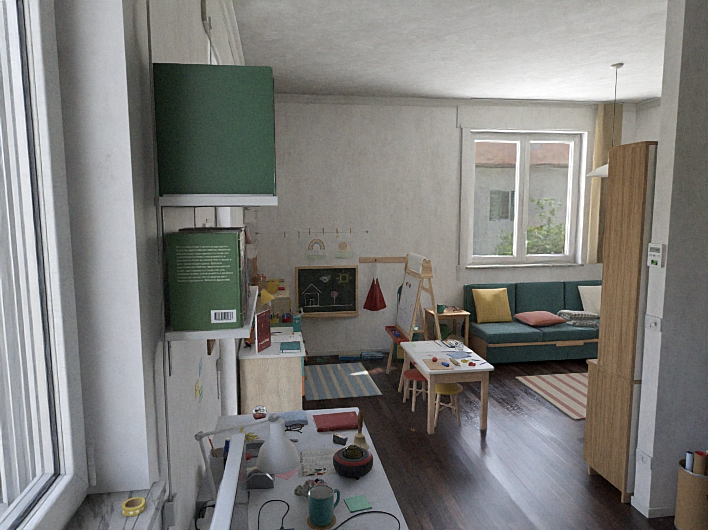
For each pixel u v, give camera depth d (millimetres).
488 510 2940
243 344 3860
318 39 3719
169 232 1401
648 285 2825
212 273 1281
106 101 1017
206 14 2161
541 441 3793
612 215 3023
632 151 2842
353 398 4656
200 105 1232
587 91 5470
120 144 1030
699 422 2844
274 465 1380
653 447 2818
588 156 6203
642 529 2761
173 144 1234
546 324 5597
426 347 4461
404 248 5992
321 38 3697
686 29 2550
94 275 1053
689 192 2662
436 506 2981
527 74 4745
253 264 5365
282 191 5699
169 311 1377
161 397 1260
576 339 5557
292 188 5712
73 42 995
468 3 3068
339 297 5932
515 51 4032
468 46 3899
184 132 1234
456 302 6172
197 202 1239
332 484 1843
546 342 5513
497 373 5329
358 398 4656
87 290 1054
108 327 1069
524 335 5448
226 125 1246
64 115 1008
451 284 6135
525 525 2800
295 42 3784
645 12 3225
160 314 1269
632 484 2987
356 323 6014
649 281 2817
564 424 4084
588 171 6227
